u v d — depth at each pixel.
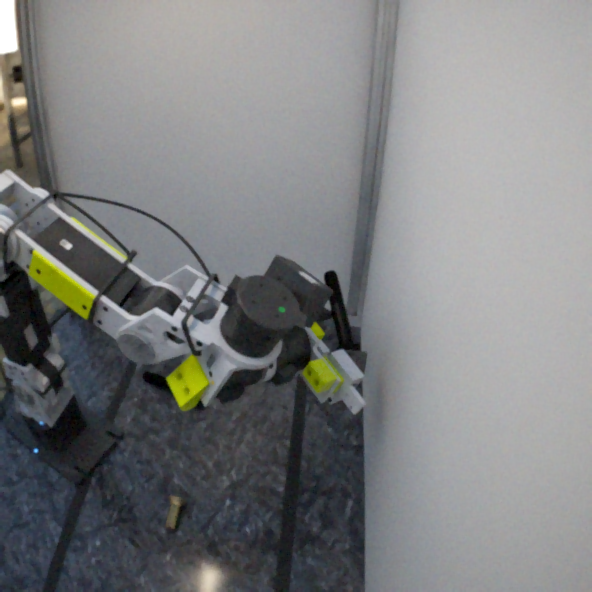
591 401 0.131
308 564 0.556
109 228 0.886
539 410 0.169
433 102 0.389
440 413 0.317
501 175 0.230
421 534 0.316
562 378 0.154
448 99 0.337
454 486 0.262
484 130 0.256
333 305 0.623
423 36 0.426
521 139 0.201
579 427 0.136
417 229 0.449
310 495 0.648
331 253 0.893
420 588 0.288
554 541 0.134
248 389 0.811
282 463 0.692
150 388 0.797
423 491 0.332
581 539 0.117
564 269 0.160
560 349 0.158
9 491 0.587
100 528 0.569
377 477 0.557
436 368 0.342
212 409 0.770
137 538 0.565
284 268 0.483
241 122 0.749
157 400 0.777
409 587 0.318
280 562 0.557
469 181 0.286
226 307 0.457
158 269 0.940
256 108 0.733
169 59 0.685
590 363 0.135
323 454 0.709
